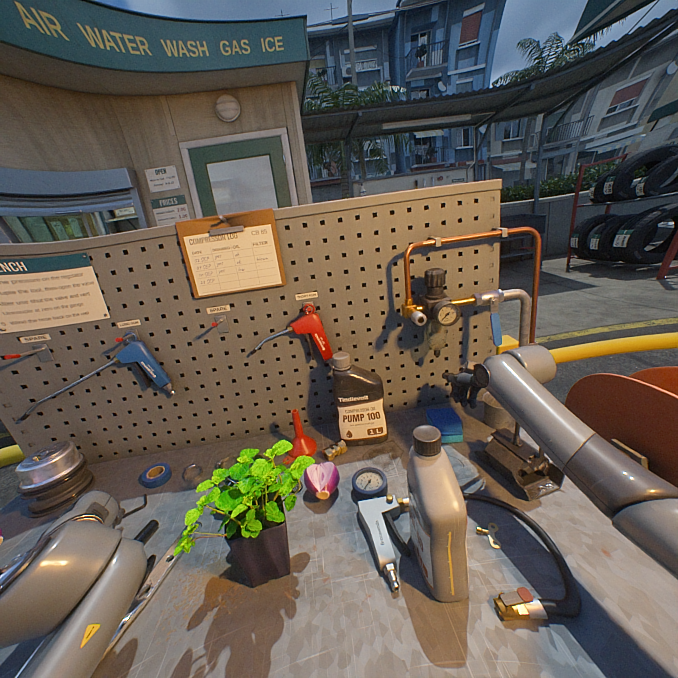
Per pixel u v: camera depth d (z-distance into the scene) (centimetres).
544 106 495.4
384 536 55.9
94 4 222.7
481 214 76.7
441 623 46.9
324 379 86.3
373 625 47.3
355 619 48.0
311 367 87.0
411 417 88.5
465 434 79.9
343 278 78.2
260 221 71.4
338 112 387.2
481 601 48.6
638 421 69.4
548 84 424.5
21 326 73.8
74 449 76.9
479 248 79.3
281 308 78.9
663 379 76.8
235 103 272.2
